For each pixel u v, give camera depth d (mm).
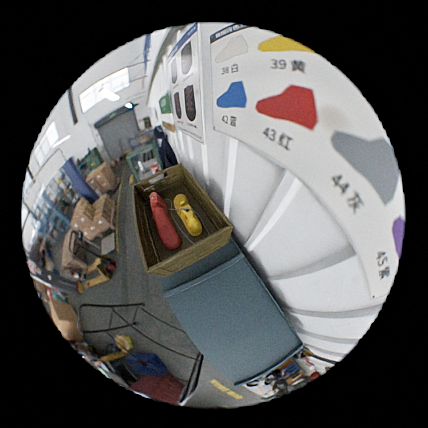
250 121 166
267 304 317
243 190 350
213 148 388
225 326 280
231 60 67
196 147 527
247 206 369
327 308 121
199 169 643
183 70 173
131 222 2224
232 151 288
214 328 276
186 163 856
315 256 172
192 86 219
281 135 131
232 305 330
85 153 2786
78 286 962
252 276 390
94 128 2271
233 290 364
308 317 179
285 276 286
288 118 100
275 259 329
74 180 1239
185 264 387
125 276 1534
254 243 407
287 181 173
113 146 3884
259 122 151
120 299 1246
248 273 398
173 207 576
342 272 99
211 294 358
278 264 321
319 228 151
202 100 259
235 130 217
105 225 1928
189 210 423
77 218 1238
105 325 751
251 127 174
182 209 428
